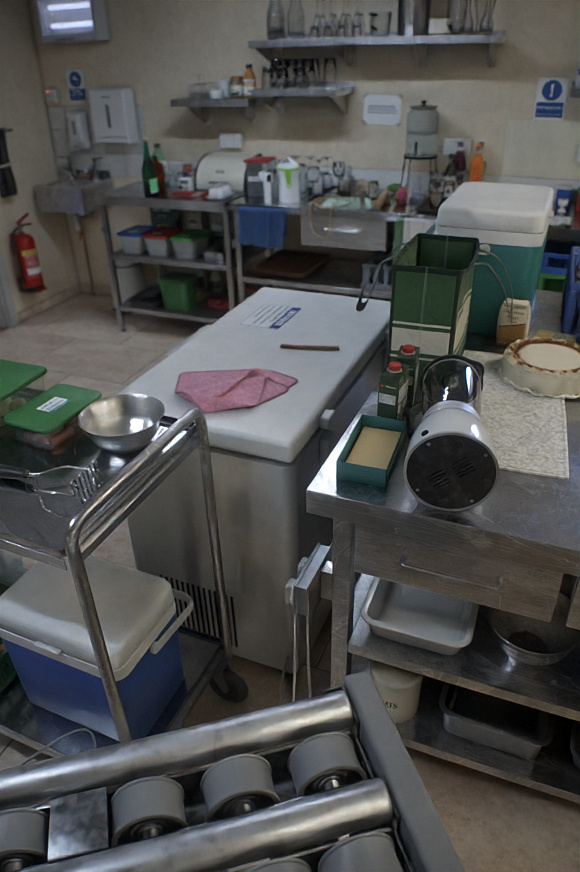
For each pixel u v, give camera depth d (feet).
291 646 5.945
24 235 13.953
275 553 5.399
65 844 2.703
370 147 12.066
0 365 4.931
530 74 10.459
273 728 3.147
